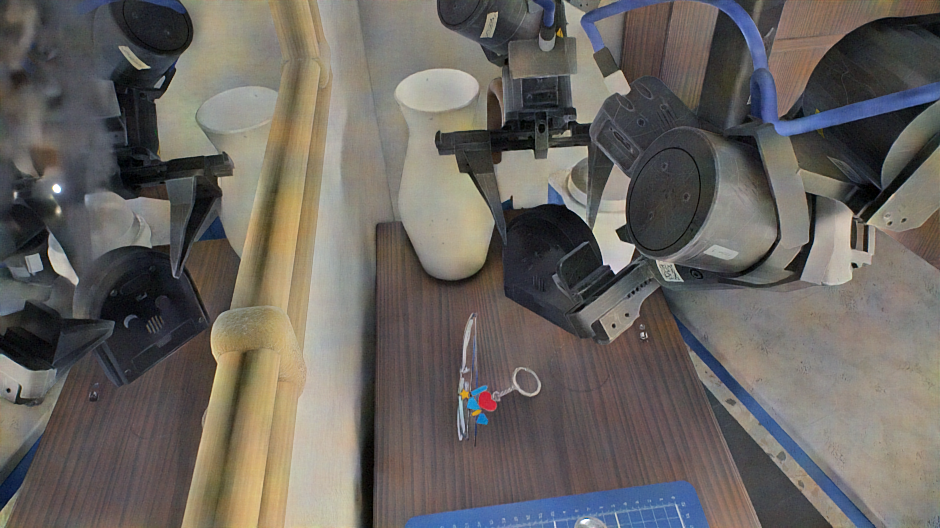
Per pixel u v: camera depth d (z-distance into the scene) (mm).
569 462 579
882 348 738
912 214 296
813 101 316
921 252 1566
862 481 630
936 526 597
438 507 556
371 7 1044
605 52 378
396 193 1297
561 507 548
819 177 289
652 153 321
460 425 576
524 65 466
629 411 613
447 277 736
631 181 333
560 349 668
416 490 568
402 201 683
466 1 508
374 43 1085
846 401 693
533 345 673
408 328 697
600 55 378
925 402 687
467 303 719
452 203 655
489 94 954
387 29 1071
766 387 710
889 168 283
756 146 307
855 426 672
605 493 555
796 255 315
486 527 539
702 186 287
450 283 741
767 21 709
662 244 305
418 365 662
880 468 638
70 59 158
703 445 584
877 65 287
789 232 295
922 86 248
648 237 315
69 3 160
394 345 682
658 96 386
